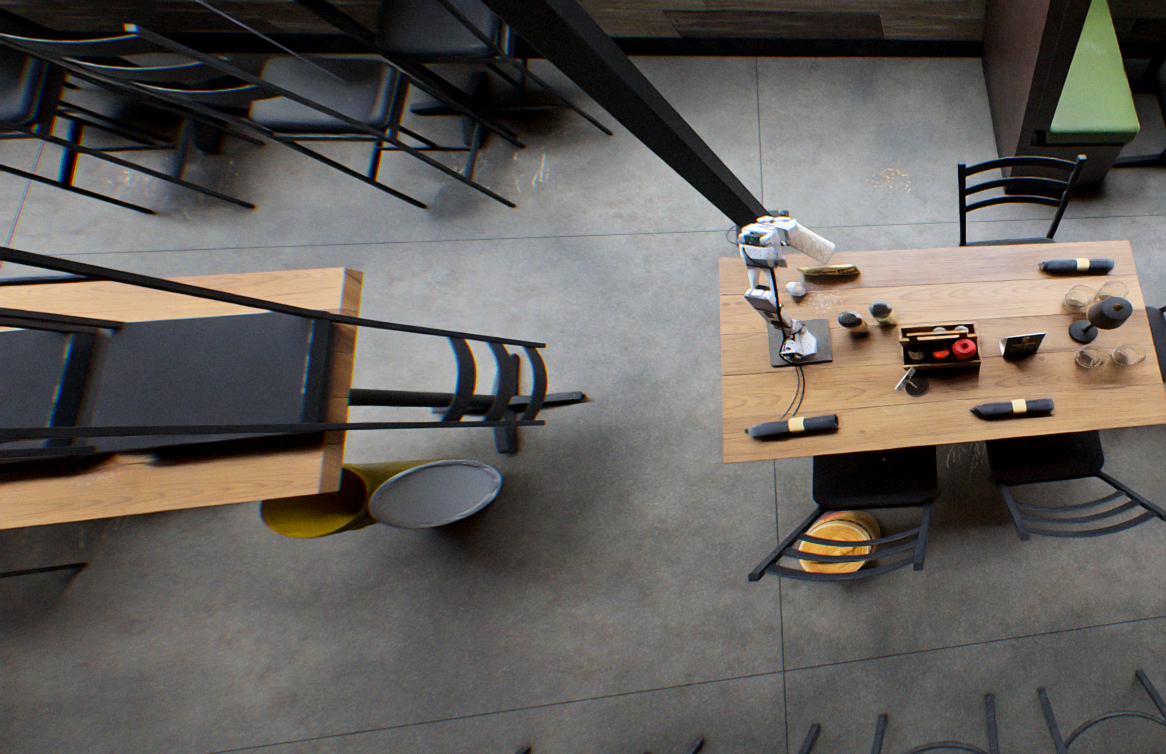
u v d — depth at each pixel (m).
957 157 2.037
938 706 1.533
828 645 1.544
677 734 1.446
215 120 1.728
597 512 1.571
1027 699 1.563
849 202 1.935
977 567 1.647
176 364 0.842
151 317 0.918
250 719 1.355
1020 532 0.902
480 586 1.488
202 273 1.627
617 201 1.838
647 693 1.464
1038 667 1.590
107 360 0.833
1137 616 1.660
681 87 1.986
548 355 1.675
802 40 1.995
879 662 1.547
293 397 0.848
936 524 1.667
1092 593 1.663
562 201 1.816
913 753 1.276
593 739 1.423
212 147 1.710
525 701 1.428
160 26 1.694
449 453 1.569
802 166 1.954
